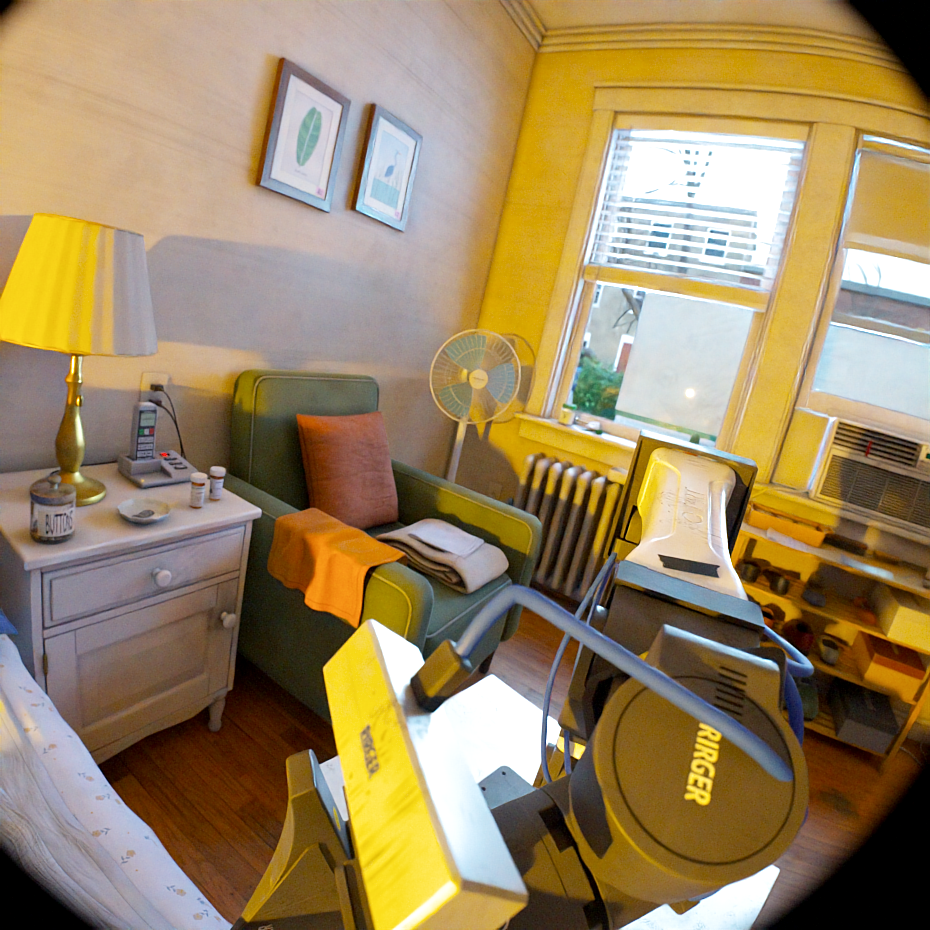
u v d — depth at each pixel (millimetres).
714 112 1924
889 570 1572
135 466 1131
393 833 108
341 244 1678
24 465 1065
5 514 857
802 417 1942
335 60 1434
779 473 1997
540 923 146
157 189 1143
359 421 1614
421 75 1745
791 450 1969
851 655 1696
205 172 1227
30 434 1060
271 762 1203
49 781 438
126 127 1040
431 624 1216
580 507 2162
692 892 113
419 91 1762
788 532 1727
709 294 2021
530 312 2432
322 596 1096
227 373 1457
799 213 1799
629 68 2107
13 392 1009
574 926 147
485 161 2231
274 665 1247
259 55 1238
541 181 2363
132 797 1008
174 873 403
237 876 905
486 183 2288
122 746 1005
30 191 927
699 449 397
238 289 1409
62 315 808
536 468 2232
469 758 632
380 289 1900
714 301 2026
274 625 1240
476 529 1661
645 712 134
